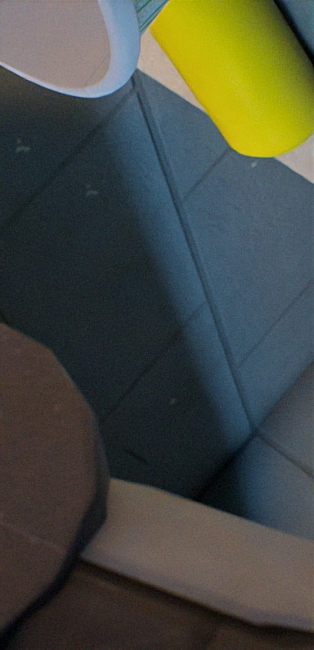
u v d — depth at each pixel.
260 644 0.058
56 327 1.320
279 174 1.502
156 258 1.395
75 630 0.060
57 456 0.066
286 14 0.410
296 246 1.652
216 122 0.416
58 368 0.070
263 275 1.626
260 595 0.061
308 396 1.917
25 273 1.221
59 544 0.062
